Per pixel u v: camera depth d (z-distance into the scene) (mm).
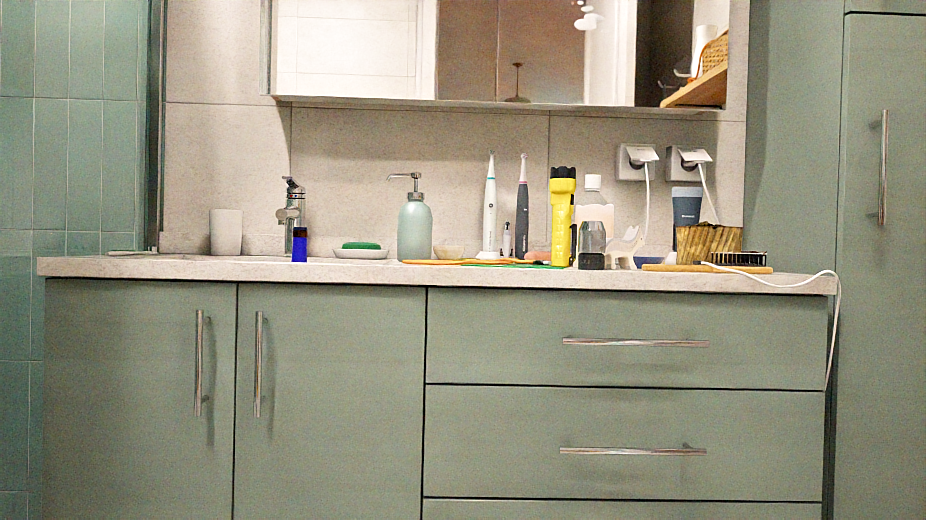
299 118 1570
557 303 1126
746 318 1138
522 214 1479
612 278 1117
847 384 1218
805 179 1340
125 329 1100
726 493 1142
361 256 1473
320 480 1116
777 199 1449
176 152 1561
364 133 1577
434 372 1120
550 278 1113
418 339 1118
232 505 1115
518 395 1126
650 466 1136
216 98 1562
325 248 1563
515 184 1592
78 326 1097
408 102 1547
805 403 1144
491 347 1123
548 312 1126
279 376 1110
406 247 1348
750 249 1569
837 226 1231
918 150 1217
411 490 1122
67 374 1098
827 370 1173
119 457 1103
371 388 1116
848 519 1222
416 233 1345
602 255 1146
